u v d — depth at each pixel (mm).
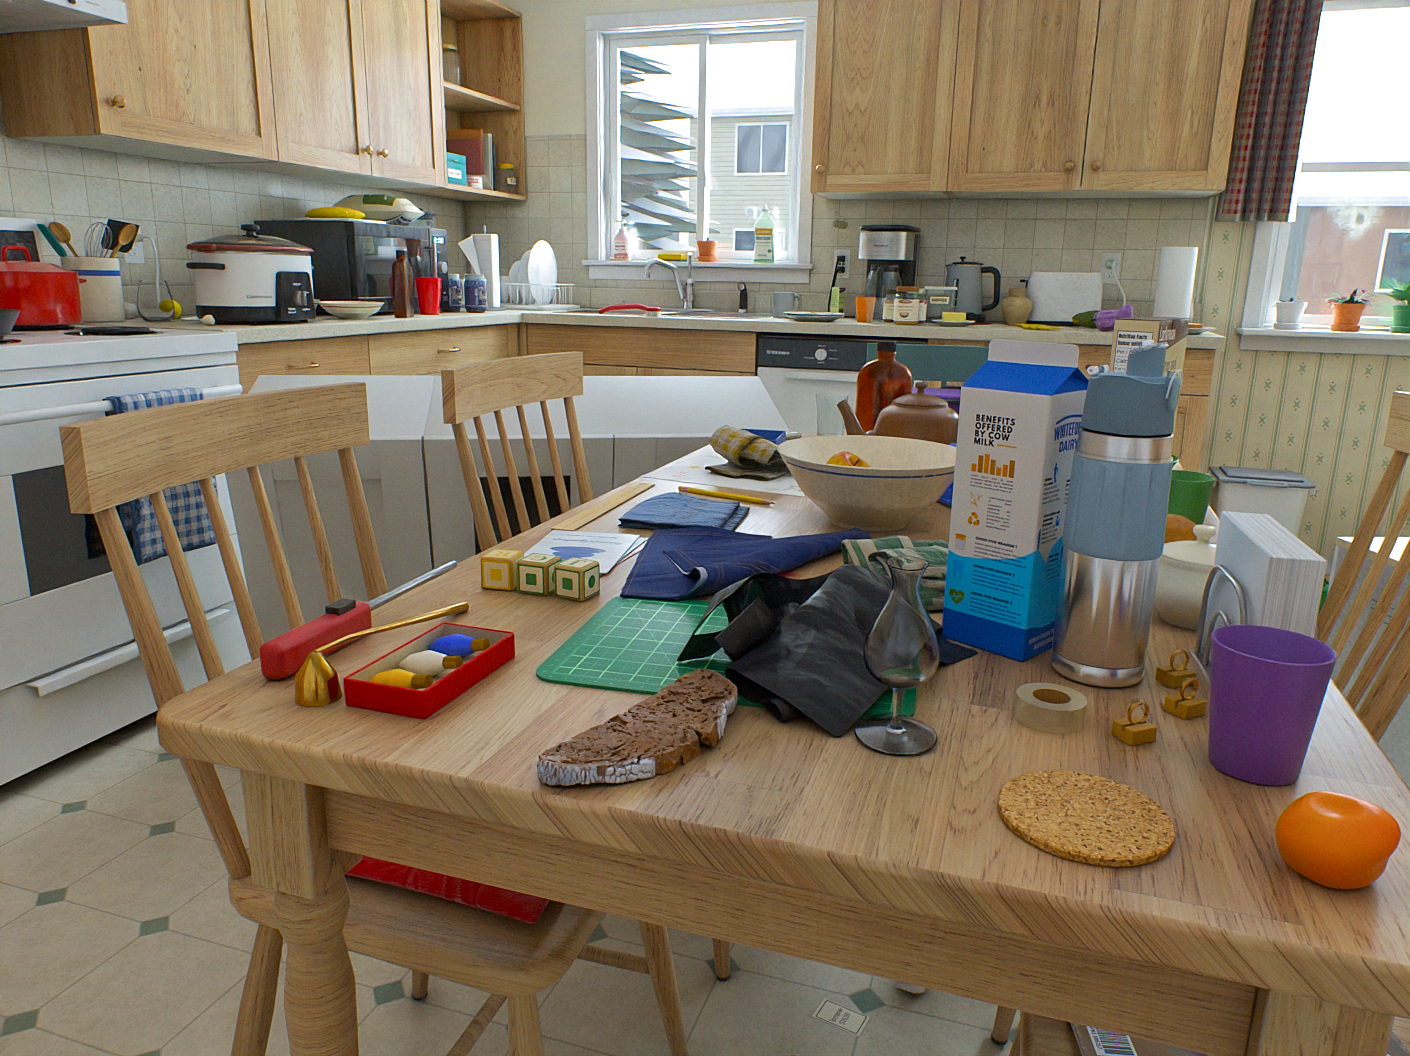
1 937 1586
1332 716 739
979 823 583
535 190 4322
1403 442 1389
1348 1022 523
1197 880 532
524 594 980
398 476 1986
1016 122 3380
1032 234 3726
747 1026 1430
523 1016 944
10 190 2517
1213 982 561
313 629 793
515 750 660
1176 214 3560
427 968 915
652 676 780
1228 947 489
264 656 756
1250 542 743
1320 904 513
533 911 938
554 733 686
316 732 680
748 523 1280
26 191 2556
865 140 3549
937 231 3832
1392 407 1422
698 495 1437
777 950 649
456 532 2072
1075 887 523
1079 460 764
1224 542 815
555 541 1162
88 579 2086
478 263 3792
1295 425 3594
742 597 819
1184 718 727
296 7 2972
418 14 3524
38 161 2579
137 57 2483
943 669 813
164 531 1001
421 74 3573
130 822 1920
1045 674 807
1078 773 633
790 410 3565
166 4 2548
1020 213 3723
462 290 3747
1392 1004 470
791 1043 1400
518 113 4252
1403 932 492
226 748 679
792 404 3557
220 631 2460
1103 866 543
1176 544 932
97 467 902
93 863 1786
